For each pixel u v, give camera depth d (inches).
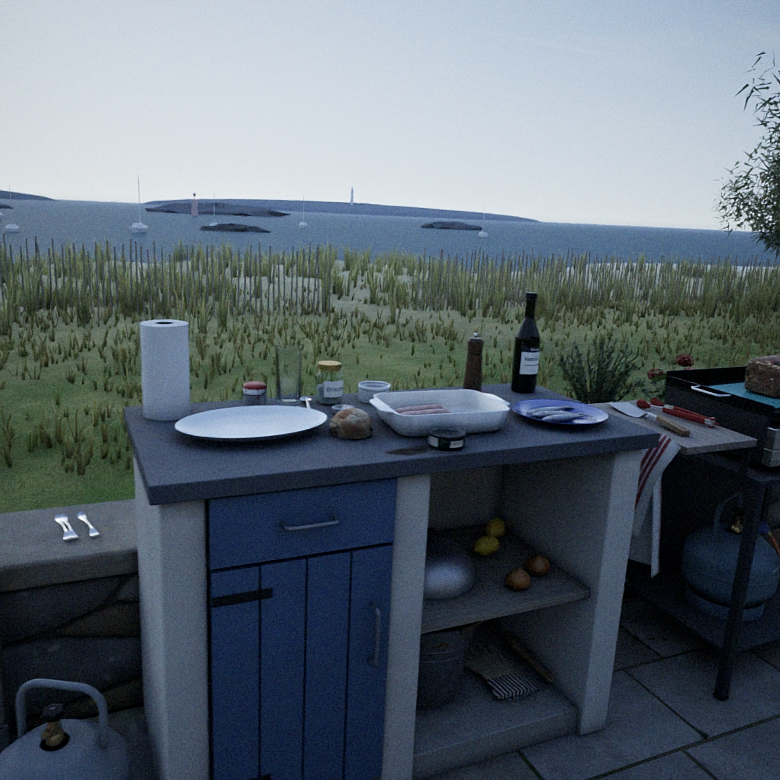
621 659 95.14
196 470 56.41
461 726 76.63
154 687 67.18
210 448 61.66
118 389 216.21
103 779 60.29
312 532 59.76
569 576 79.96
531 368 85.76
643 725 82.78
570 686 81.54
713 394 87.07
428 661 76.20
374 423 71.24
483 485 91.31
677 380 94.41
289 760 64.24
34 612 74.92
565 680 82.33
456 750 74.28
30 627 75.11
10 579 72.48
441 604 72.96
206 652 59.21
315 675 63.23
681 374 96.95
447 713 78.53
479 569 80.59
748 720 84.46
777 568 93.52
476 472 90.39
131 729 78.39
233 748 61.58
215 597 57.58
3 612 73.65
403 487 63.18
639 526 80.10
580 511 78.18
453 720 77.48
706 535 97.17
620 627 102.69
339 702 64.97
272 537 58.37
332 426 66.13
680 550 108.51
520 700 81.21
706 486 107.50
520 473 88.27
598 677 79.29
